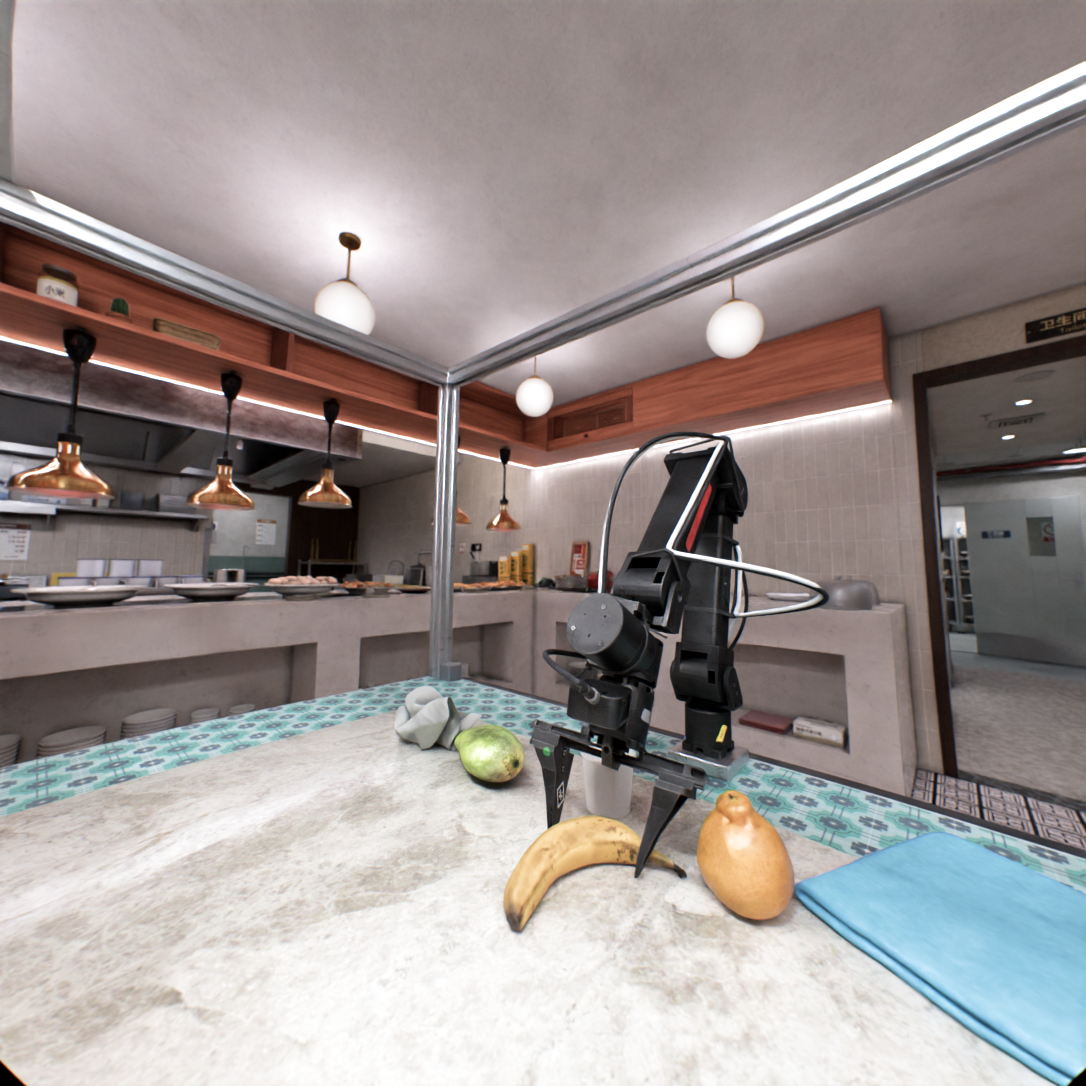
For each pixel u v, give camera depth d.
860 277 2.163
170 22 1.206
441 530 1.086
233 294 0.776
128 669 2.015
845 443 2.832
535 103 1.367
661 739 0.695
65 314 1.862
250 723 0.739
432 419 3.121
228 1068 0.242
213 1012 0.270
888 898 0.346
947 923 0.326
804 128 1.447
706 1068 0.243
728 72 1.288
